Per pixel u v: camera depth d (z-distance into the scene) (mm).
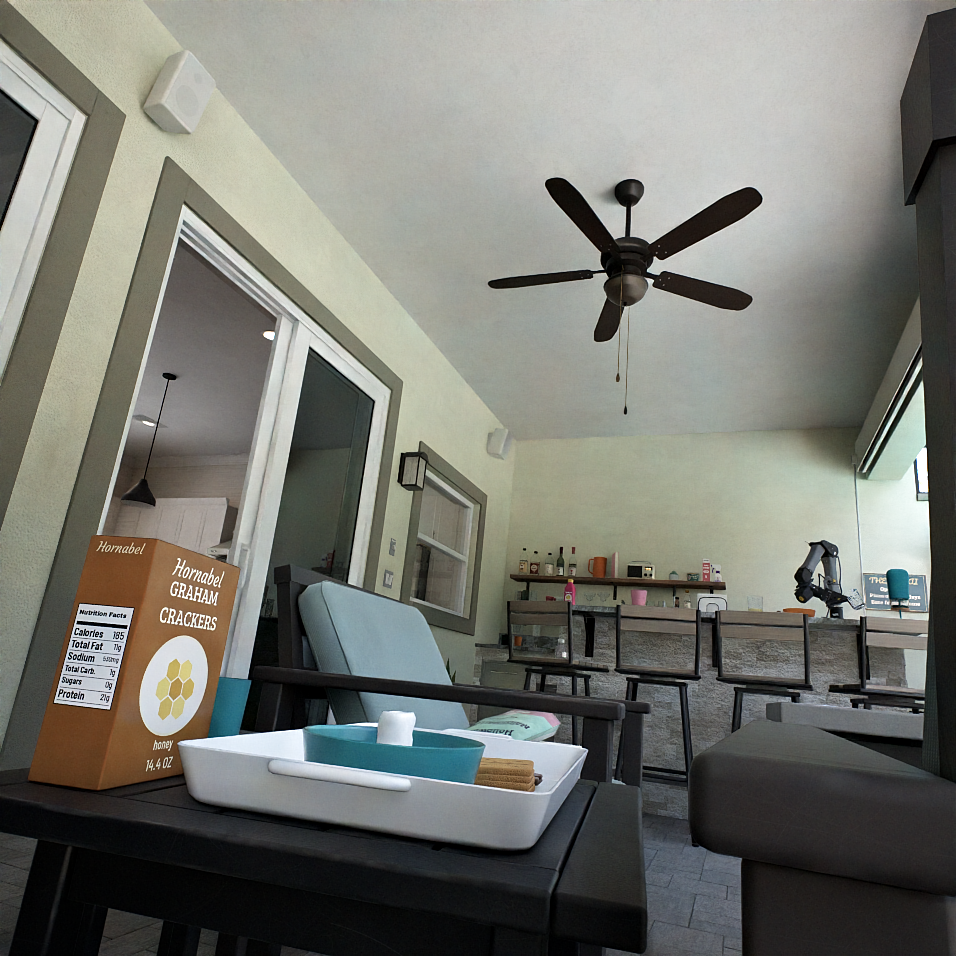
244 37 2792
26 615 2205
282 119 3195
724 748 234
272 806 461
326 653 1480
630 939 340
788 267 3898
